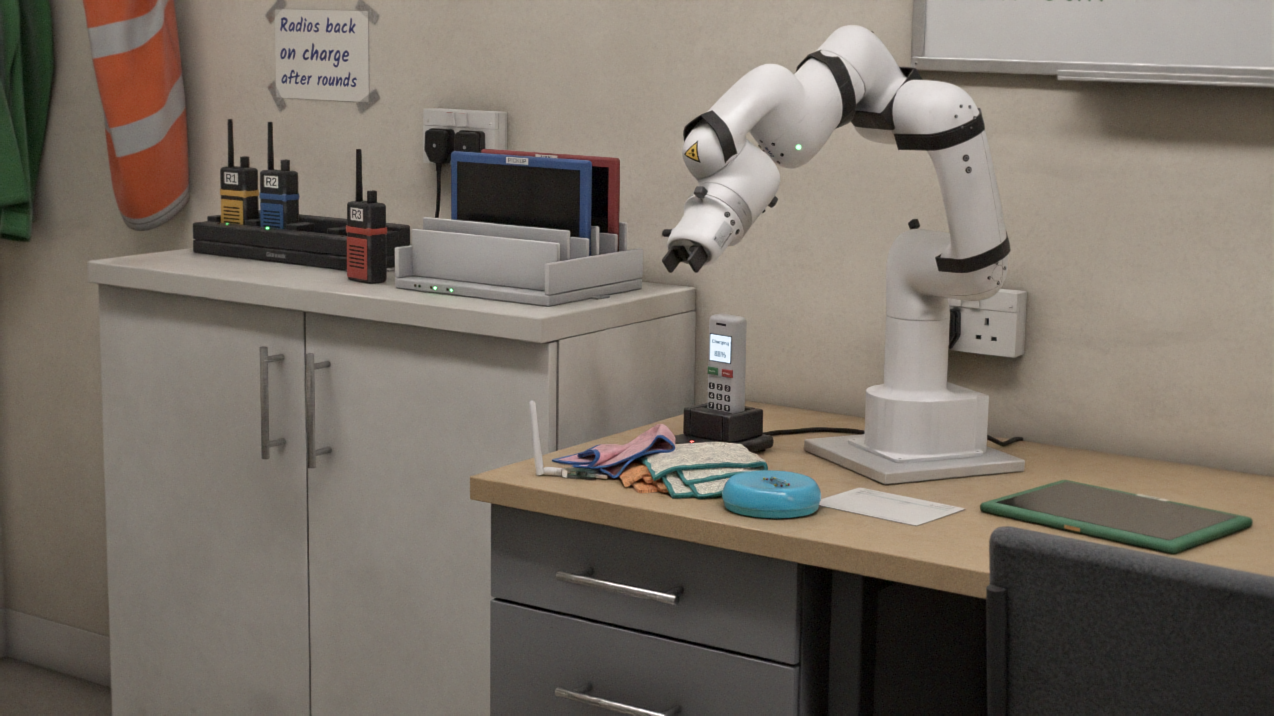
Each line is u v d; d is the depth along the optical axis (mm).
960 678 2633
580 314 2739
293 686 3061
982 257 2406
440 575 2859
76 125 3706
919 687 2531
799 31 2821
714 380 2608
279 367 2985
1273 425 2515
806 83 2353
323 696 3027
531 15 3082
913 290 2508
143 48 3393
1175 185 2544
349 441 2924
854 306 2831
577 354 2744
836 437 2639
